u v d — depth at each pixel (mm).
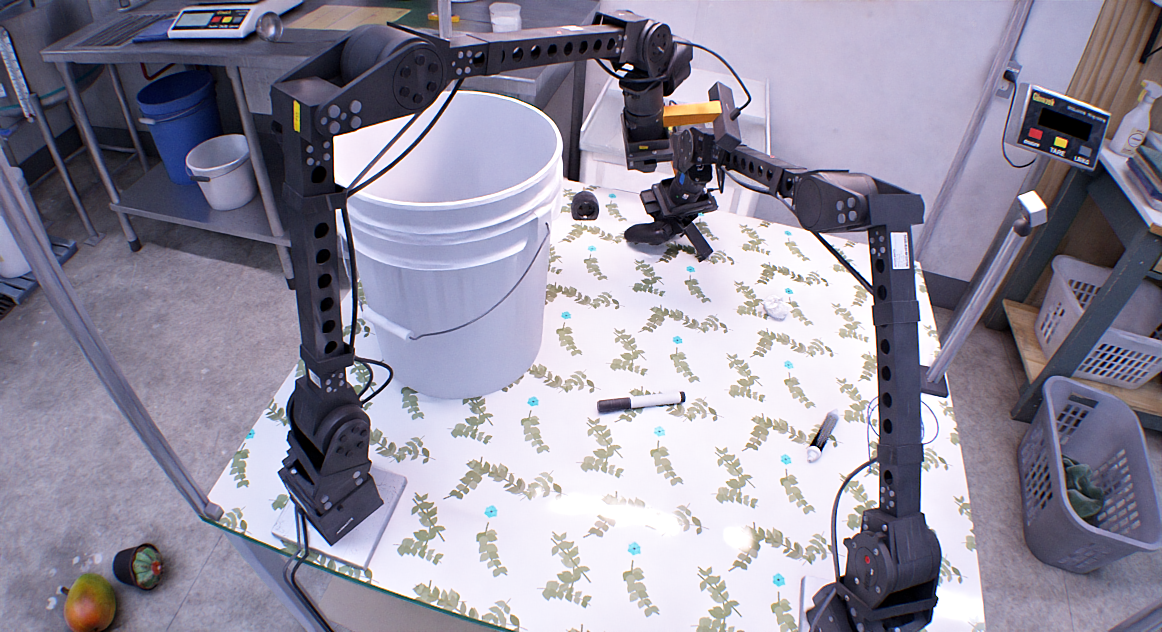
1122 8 1362
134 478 1550
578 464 865
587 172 1498
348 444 671
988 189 1900
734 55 1864
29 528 1385
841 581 644
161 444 656
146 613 1286
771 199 2179
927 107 1787
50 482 1498
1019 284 2034
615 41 724
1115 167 1468
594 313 1081
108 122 2712
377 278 787
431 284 762
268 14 1496
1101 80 1525
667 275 1164
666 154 894
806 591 722
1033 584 1449
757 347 1044
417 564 744
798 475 865
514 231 752
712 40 1850
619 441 896
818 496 841
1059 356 1662
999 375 2026
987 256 1533
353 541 741
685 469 867
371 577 725
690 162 1018
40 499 1454
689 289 1140
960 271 2144
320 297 569
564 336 1039
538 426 907
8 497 1438
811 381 995
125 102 2272
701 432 914
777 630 701
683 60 847
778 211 2203
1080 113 1194
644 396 936
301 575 1417
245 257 2259
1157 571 1442
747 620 711
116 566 1279
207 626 1291
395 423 895
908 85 1761
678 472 863
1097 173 1635
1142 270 1380
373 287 811
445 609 707
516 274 806
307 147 476
